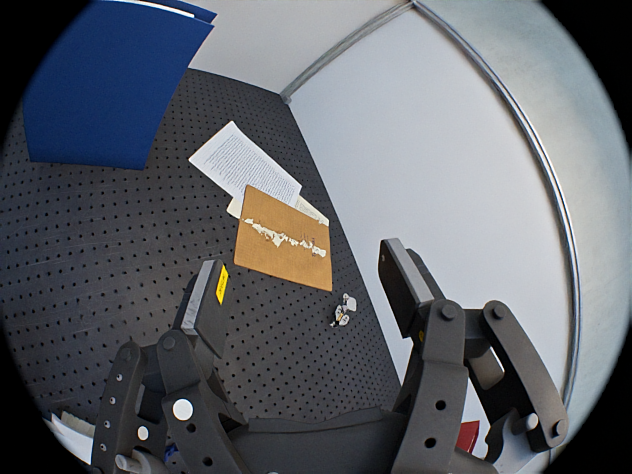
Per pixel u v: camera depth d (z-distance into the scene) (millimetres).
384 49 585
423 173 609
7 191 99
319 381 488
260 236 524
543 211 398
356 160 733
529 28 291
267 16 452
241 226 496
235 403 336
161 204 375
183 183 425
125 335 250
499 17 365
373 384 620
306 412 424
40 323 131
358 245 776
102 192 285
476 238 540
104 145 252
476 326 58
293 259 574
